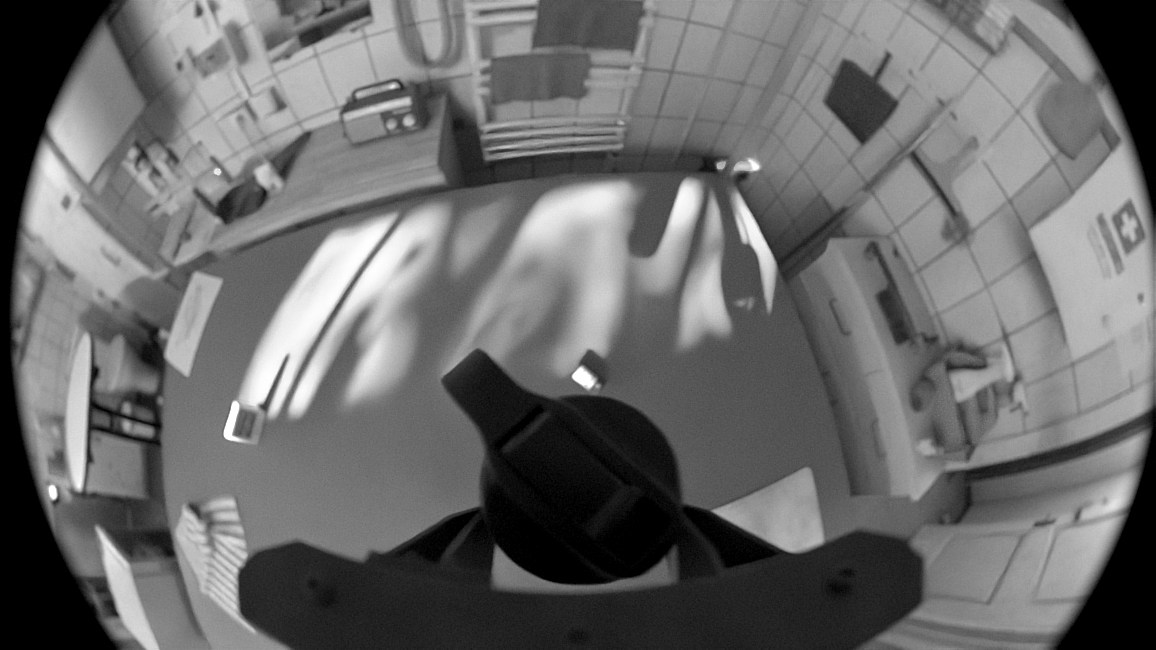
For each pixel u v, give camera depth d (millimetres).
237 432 349
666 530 71
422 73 707
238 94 437
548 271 605
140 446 639
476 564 74
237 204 568
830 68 751
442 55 626
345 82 623
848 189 898
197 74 272
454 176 896
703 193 738
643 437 93
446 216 632
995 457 374
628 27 640
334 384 475
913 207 653
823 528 457
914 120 534
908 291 681
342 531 378
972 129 344
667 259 645
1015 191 280
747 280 651
